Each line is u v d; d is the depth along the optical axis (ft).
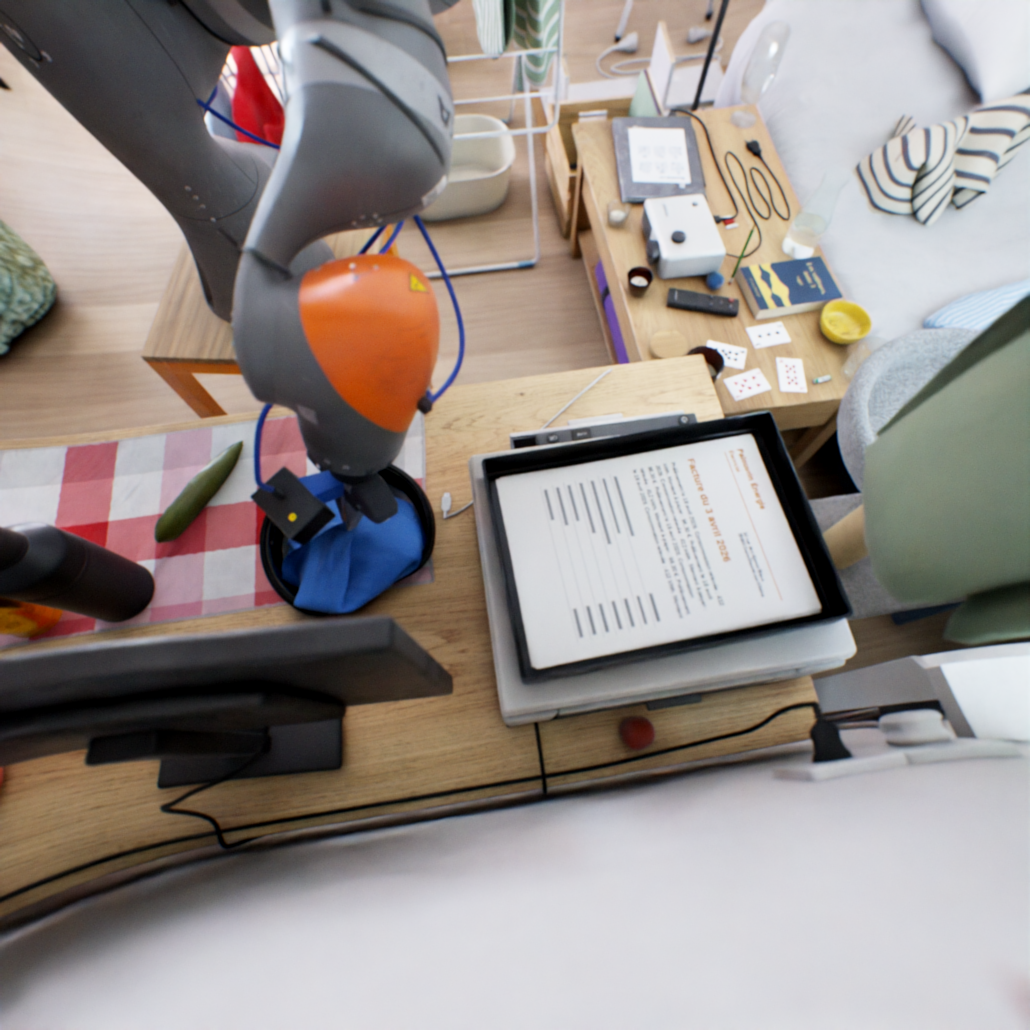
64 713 1.229
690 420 2.261
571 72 7.660
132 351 5.876
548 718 2.064
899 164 4.417
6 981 1.313
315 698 1.550
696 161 4.853
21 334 5.917
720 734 2.233
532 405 2.801
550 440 2.216
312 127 1.384
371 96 1.373
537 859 1.066
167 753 1.530
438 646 2.355
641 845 1.029
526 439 2.589
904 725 1.563
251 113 6.441
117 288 6.183
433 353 1.505
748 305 4.347
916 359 2.565
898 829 0.842
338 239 3.496
